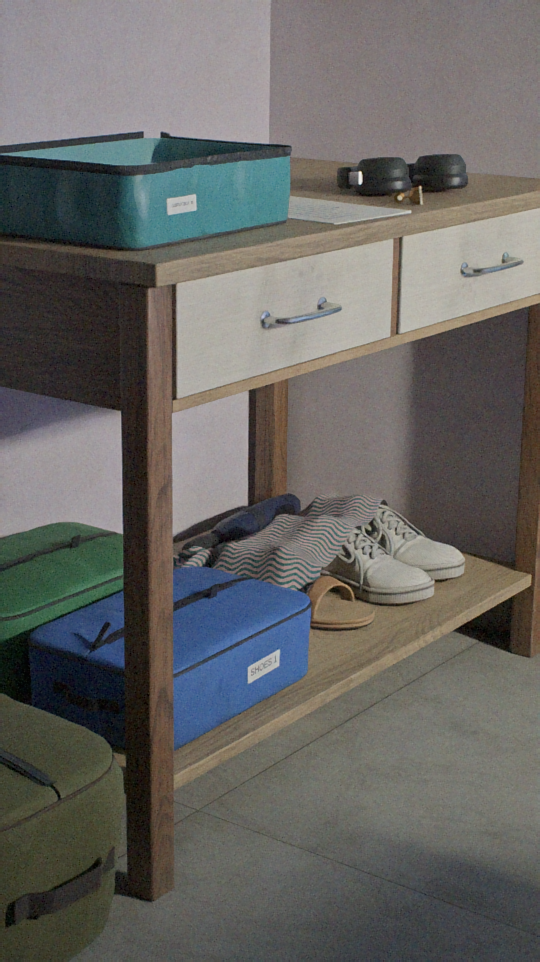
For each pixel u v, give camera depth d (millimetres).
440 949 1794
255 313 1829
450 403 2616
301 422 2797
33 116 2272
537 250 2340
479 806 2107
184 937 1810
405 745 2273
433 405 2635
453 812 2091
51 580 2111
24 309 1804
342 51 2589
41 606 2061
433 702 2409
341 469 2769
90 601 2129
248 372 1838
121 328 1711
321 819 2069
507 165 2466
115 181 1714
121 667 1905
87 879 1669
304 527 2456
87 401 1779
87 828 1679
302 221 1964
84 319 1755
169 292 1707
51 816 1639
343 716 2360
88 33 2329
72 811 1661
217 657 1962
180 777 1888
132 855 1877
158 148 2038
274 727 2028
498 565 2573
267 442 2781
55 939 1694
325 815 2079
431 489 2673
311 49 2622
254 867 1955
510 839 2026
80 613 2051
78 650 1946
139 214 1719
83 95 2343
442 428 2635
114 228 1726
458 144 2506
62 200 1759
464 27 2457
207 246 1770
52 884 1663
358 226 1937
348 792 2139
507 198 2213
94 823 1684
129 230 1723
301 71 2642
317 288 1917
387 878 1935
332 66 2606
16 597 2060
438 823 2063
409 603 2411
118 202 1716
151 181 1725
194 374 1761
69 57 2307
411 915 1859
